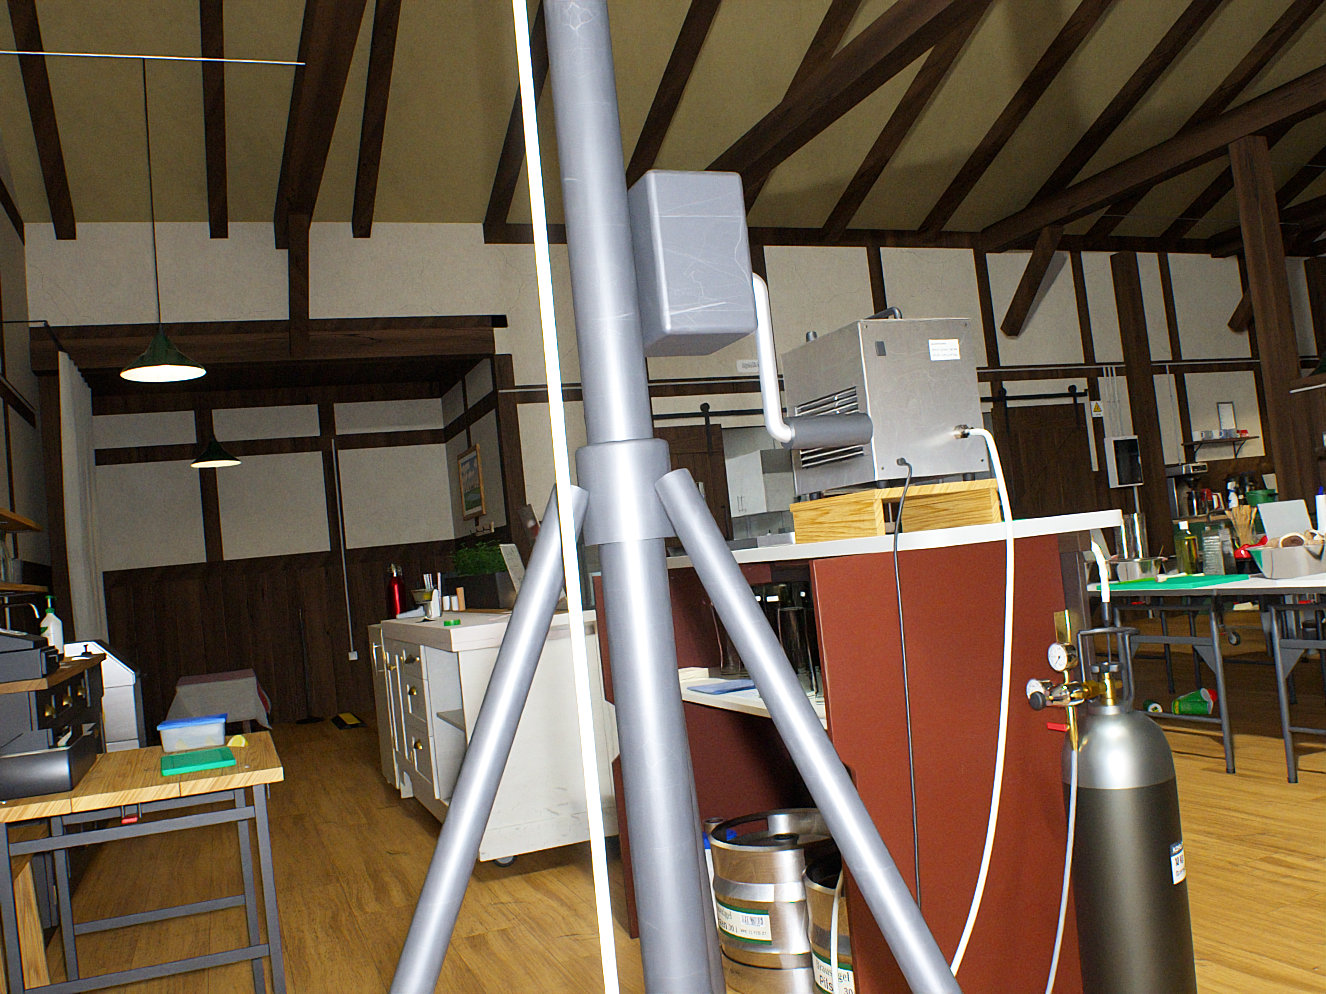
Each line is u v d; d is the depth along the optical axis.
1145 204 10.319
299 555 9.657
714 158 8.312
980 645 2.161
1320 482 7.155
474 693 3.893
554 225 8.522
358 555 9.847
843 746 2.028
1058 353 10.284
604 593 0.790
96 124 6.598
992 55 8.032
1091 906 2.002
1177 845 1.977
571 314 8.515
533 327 8.392
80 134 6.631
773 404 0.845
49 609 4.698
